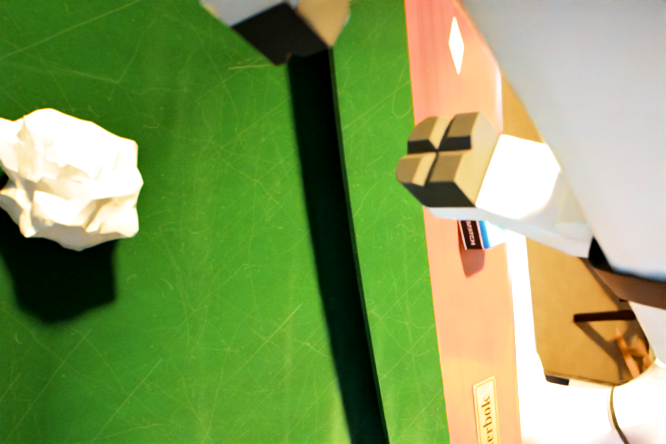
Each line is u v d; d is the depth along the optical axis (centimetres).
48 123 14.0
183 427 24.7
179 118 20.2
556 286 186.3
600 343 225.7
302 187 26.8
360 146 24.9
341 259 30.3
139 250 20.7
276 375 28.6
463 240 32.8
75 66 16.3
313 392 31.0
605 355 232.5
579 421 56.0
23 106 15.4
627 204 6.8
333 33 6.1
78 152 14.3
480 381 37.9
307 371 30.3
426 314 31.8
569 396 58.8
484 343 37.3
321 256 29.1
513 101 143.1
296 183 26.4
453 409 36.2
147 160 19.7
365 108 24.4
